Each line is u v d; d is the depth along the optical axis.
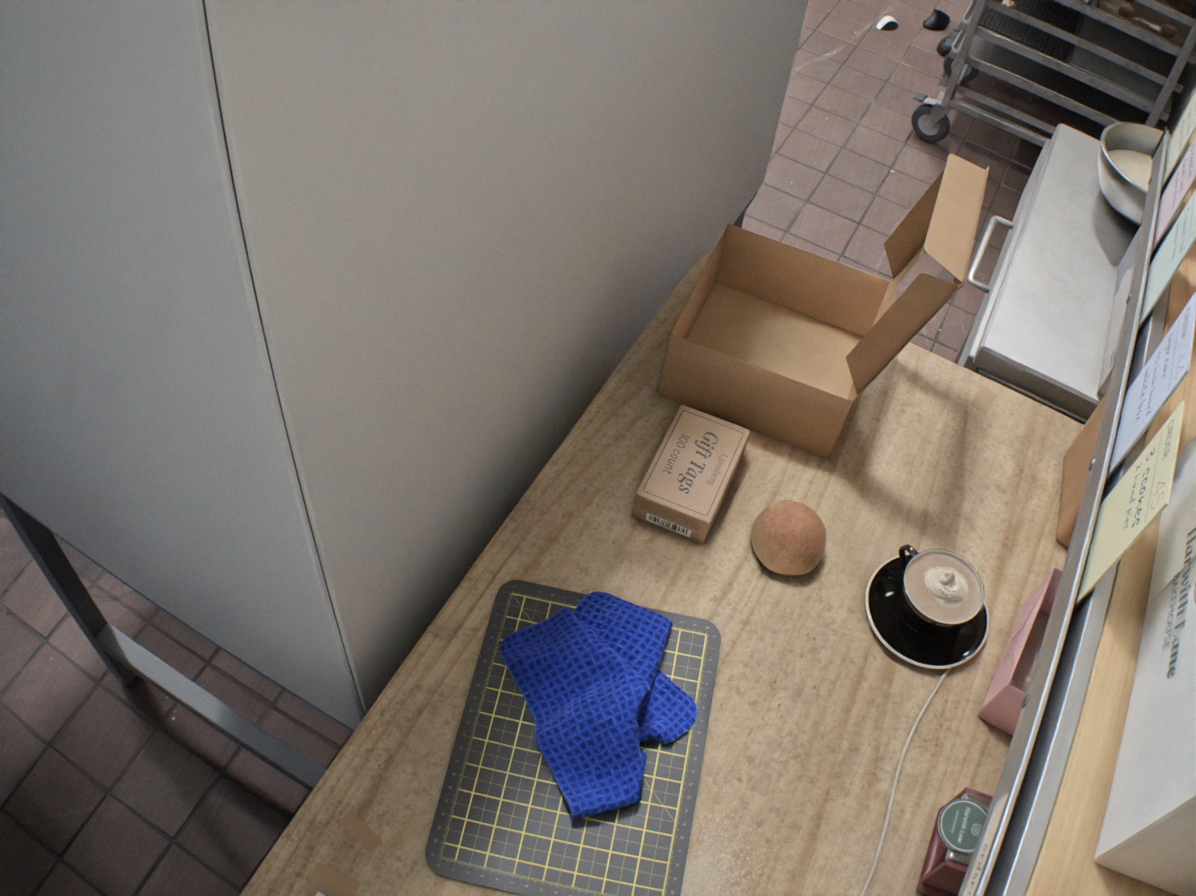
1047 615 1.051
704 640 0.995
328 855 0.829
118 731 1.736
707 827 0.885
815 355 1.238
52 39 0.472
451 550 1.063
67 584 1.488
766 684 0.977
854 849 0.885
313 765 1.542
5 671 1.763
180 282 0.582
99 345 0.705
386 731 0.905
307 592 0.840
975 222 0.972
